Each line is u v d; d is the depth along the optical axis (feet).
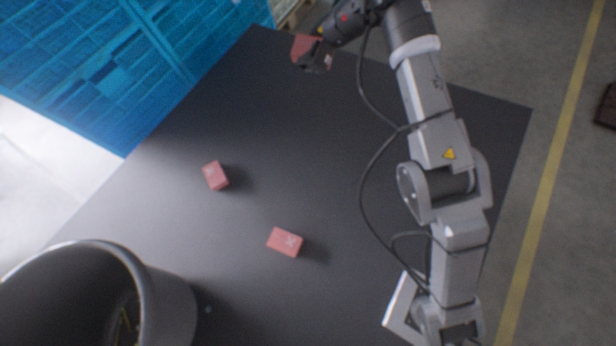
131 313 2.010
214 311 1.961
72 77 2.505
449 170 0.957
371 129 2.493
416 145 0.977
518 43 5.670
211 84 3.006
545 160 4.488
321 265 2.013
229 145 2.605
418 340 1.696
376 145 2.411
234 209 2.300
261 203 2.295
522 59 5.473
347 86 2.757
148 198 2.450
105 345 1.912
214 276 2.072
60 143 5.964
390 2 0.955
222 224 2.253
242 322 1.907
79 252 1.523
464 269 1.029
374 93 2.675
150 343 1.229
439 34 6.064
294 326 1.858
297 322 1.866
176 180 2.500
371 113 2.573
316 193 2.275
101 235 2.341
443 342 1.304
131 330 1.923
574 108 4.848
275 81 2.910
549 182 4.319
